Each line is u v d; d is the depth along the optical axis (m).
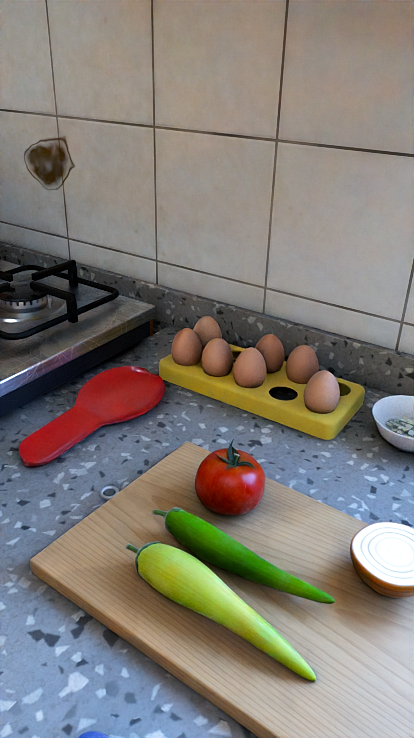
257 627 0.416
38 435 0.658
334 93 0.682
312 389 0.684
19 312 0.829
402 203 0.688
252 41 0.713
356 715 0.385
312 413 0.692
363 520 0.569
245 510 0.533
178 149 0.832
